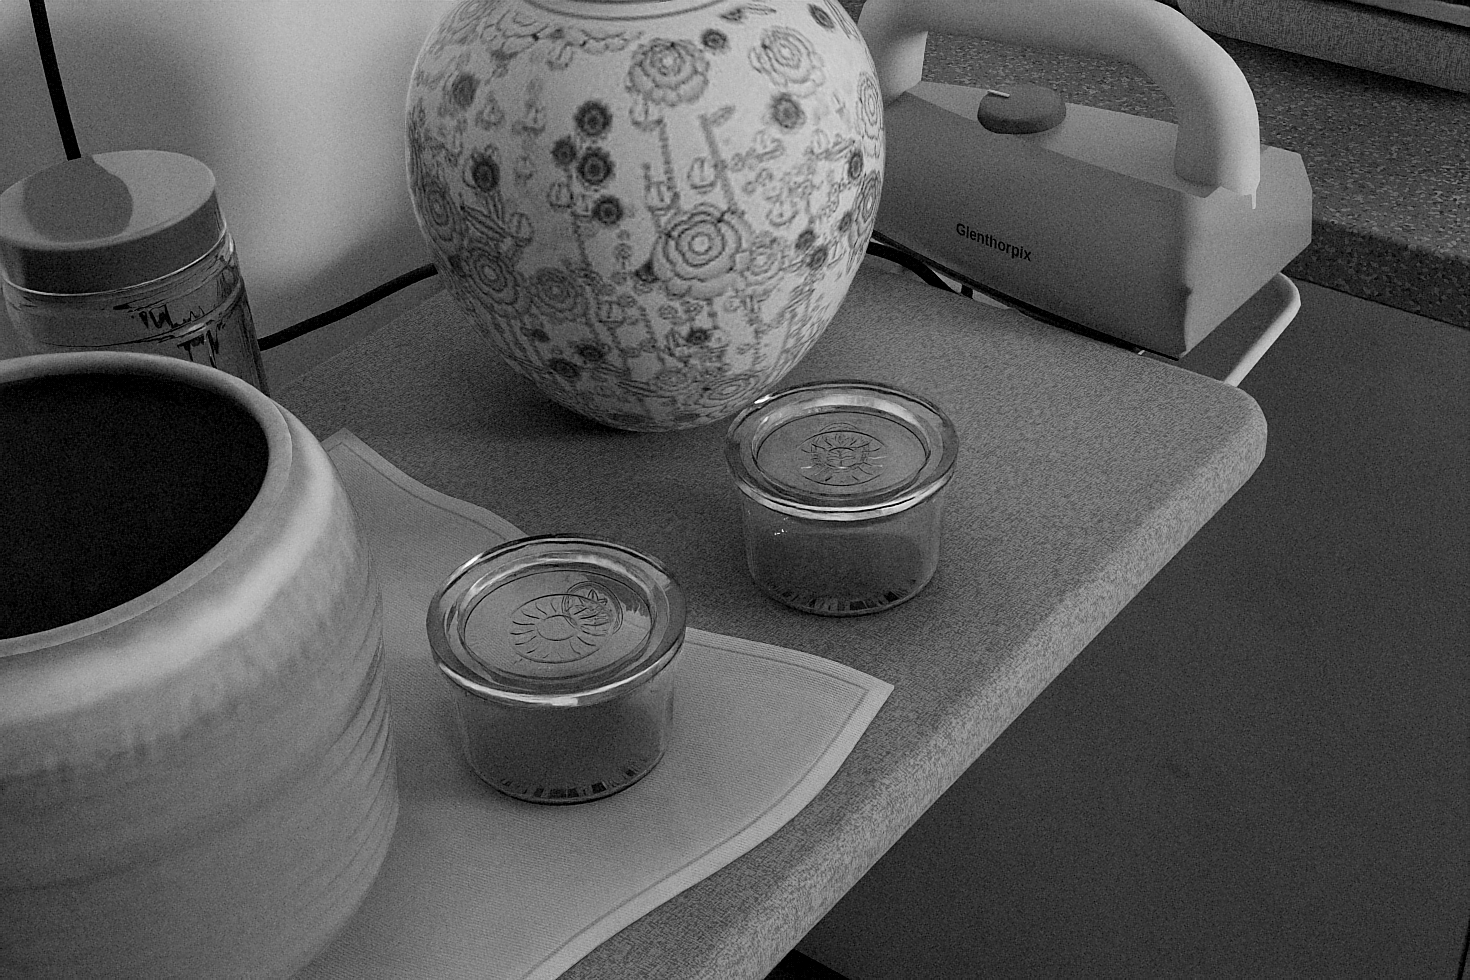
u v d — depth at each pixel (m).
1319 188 1.116
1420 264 1.066
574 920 0.686
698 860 0.706
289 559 0.587
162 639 0.556
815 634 0.803
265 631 0.576
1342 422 1.141
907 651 0.792
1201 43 0.931
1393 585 1.172
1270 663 1.254
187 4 0.995
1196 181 0.949
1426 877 1.260
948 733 0.758
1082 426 0.909
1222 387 0.930
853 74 0.829
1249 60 1.248
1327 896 1.317
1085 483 0.875
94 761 0.553
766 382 0.881
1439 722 1.198
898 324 0.984
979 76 1.245
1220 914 1.384
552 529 0.864
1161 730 1.336
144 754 0.558
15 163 0.949
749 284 0.816
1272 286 1.046
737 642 0.798
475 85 0.805
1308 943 1.347
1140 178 0.957
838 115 0.816
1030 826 1.459
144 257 0.752
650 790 0.735
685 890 0.698
